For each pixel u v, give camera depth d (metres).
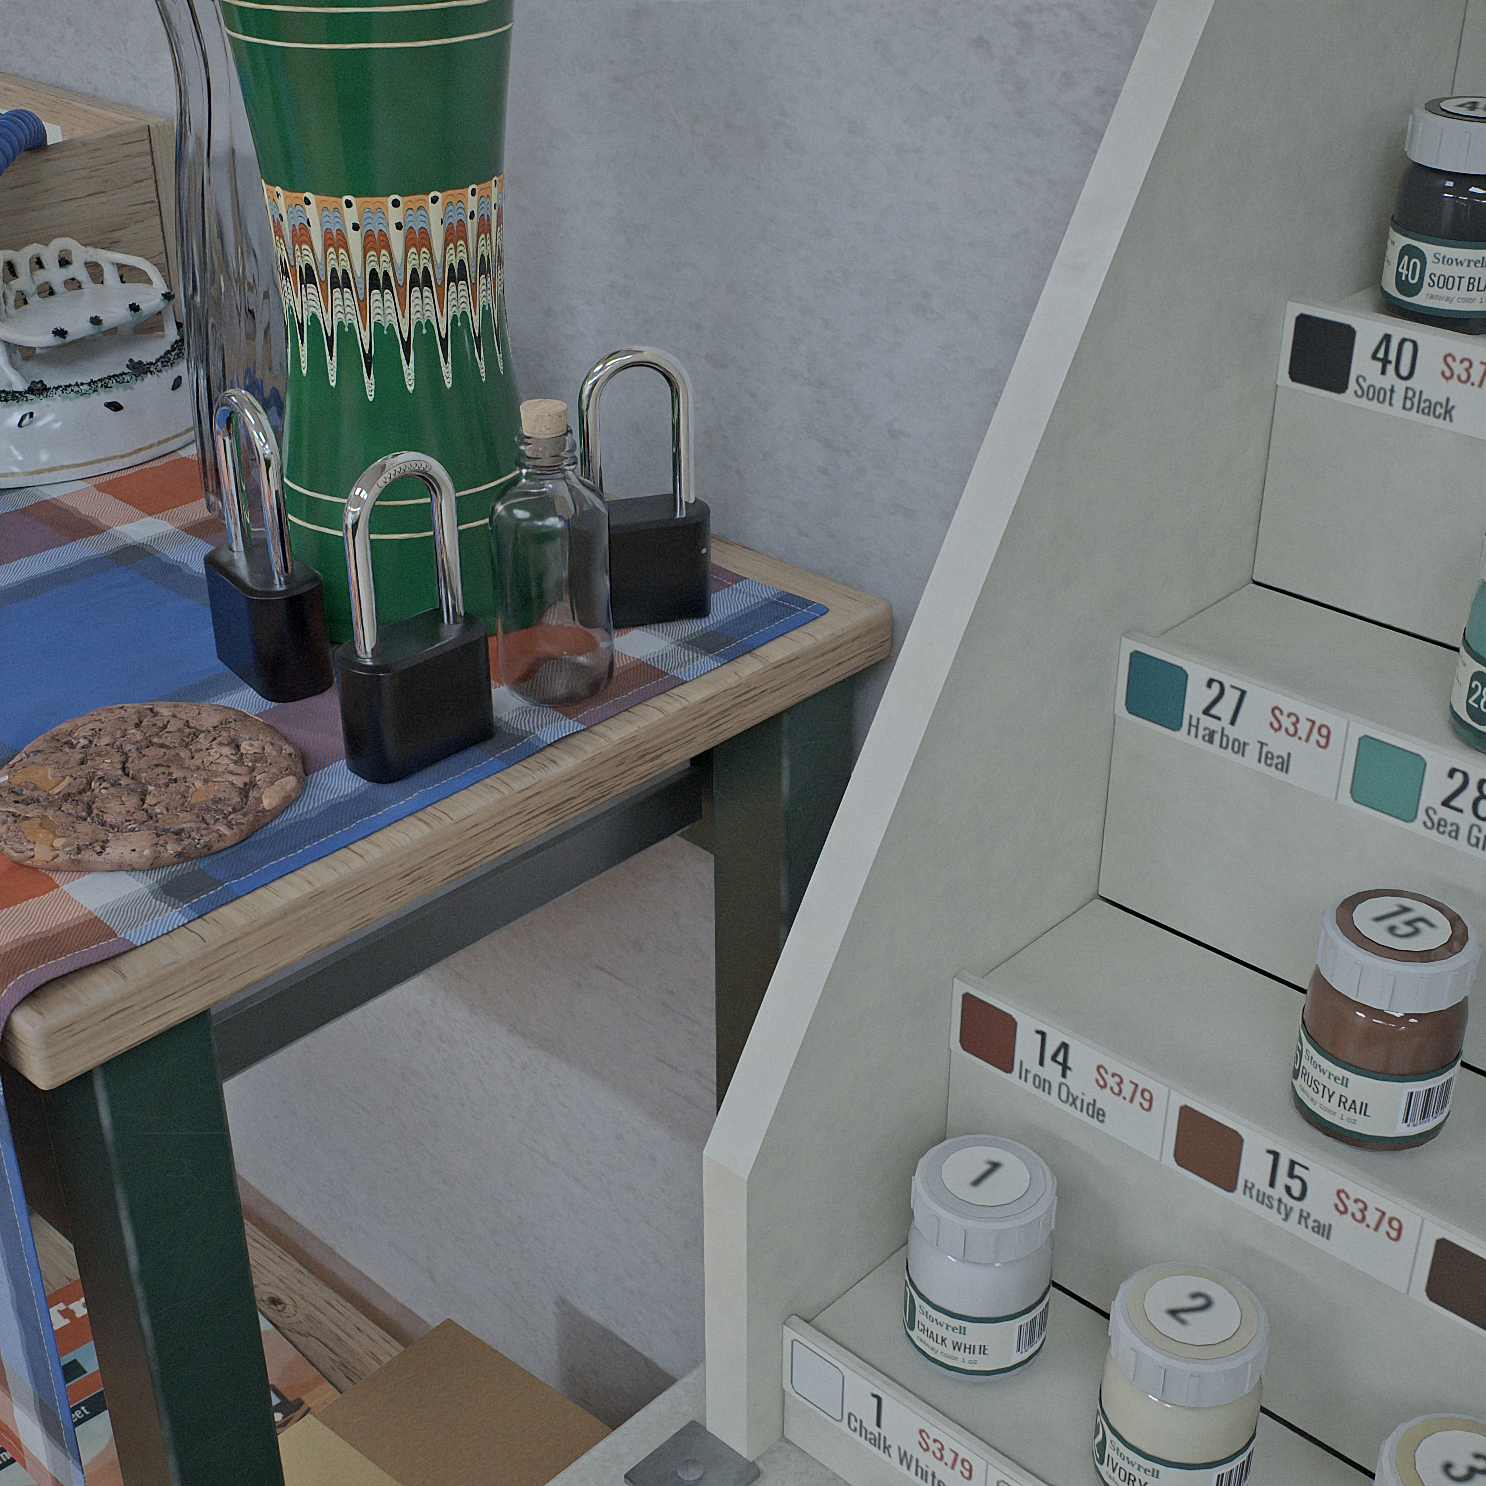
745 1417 0.516
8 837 0.615
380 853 0.627
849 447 0.788
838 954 0.474
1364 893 0.466
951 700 0.473
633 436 0.872
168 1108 0.610
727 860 0.826
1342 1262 0.462
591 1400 1.207
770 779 0.790
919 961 0.502
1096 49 0.653
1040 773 0.515
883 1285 0.532
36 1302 0.606
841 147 0.738
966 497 0.472
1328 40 0.497
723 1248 0.495
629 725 0.695
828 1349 0.505
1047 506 0.475
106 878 0.611
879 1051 0.503
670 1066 1.024
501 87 0.688
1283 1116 0.480
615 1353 1.167
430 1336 1.118
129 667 0.728
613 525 0.734
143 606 0.771
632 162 0.814
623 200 0.825
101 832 0.614
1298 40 0.486
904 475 0.774
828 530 0.812
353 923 0.626
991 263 0.711
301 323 0.711
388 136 0.665
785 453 0.813
